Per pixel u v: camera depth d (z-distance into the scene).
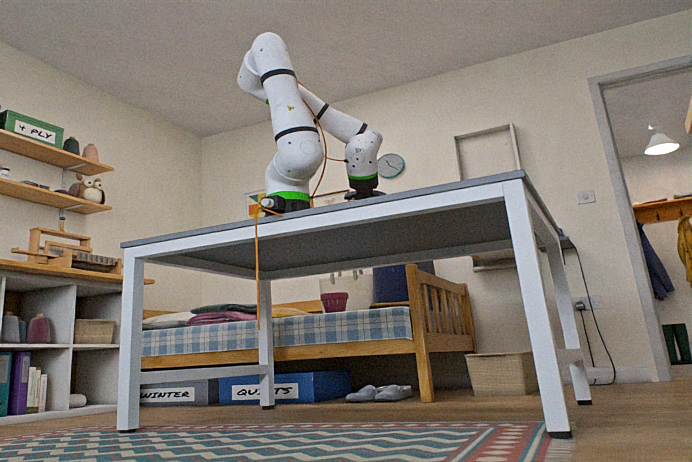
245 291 3.945
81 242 3.001
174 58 3.331
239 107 4.002
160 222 3.883
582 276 3.005
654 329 2.788
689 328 4.931
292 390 2.665
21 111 3.086
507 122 3.312
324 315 2.576
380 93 3.855
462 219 1.739
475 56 3.492
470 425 1.439
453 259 3.337
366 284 3.261
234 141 4.337
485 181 1.378
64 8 2.809
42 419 2.402
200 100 3.869
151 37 3.107
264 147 4.191
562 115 3.266
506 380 2.432
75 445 1.456
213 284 4.085
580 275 3.011
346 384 2.897
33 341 2.518
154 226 3.823
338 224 1.555
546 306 1.262
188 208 4.177
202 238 1.746
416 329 2.364
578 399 1.858
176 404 2.953
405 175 3.615
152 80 3.570
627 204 2.986
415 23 3.112
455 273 3.311
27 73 3.168
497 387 2.446
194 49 3.248
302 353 2.582
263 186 4.106
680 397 1.906
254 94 1.816
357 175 1.805
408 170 3.615
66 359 2.590
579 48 3.319
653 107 4.386
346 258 2.309
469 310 3.158
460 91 3.591
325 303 2.716
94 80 3.530
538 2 2.978
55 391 2.572
